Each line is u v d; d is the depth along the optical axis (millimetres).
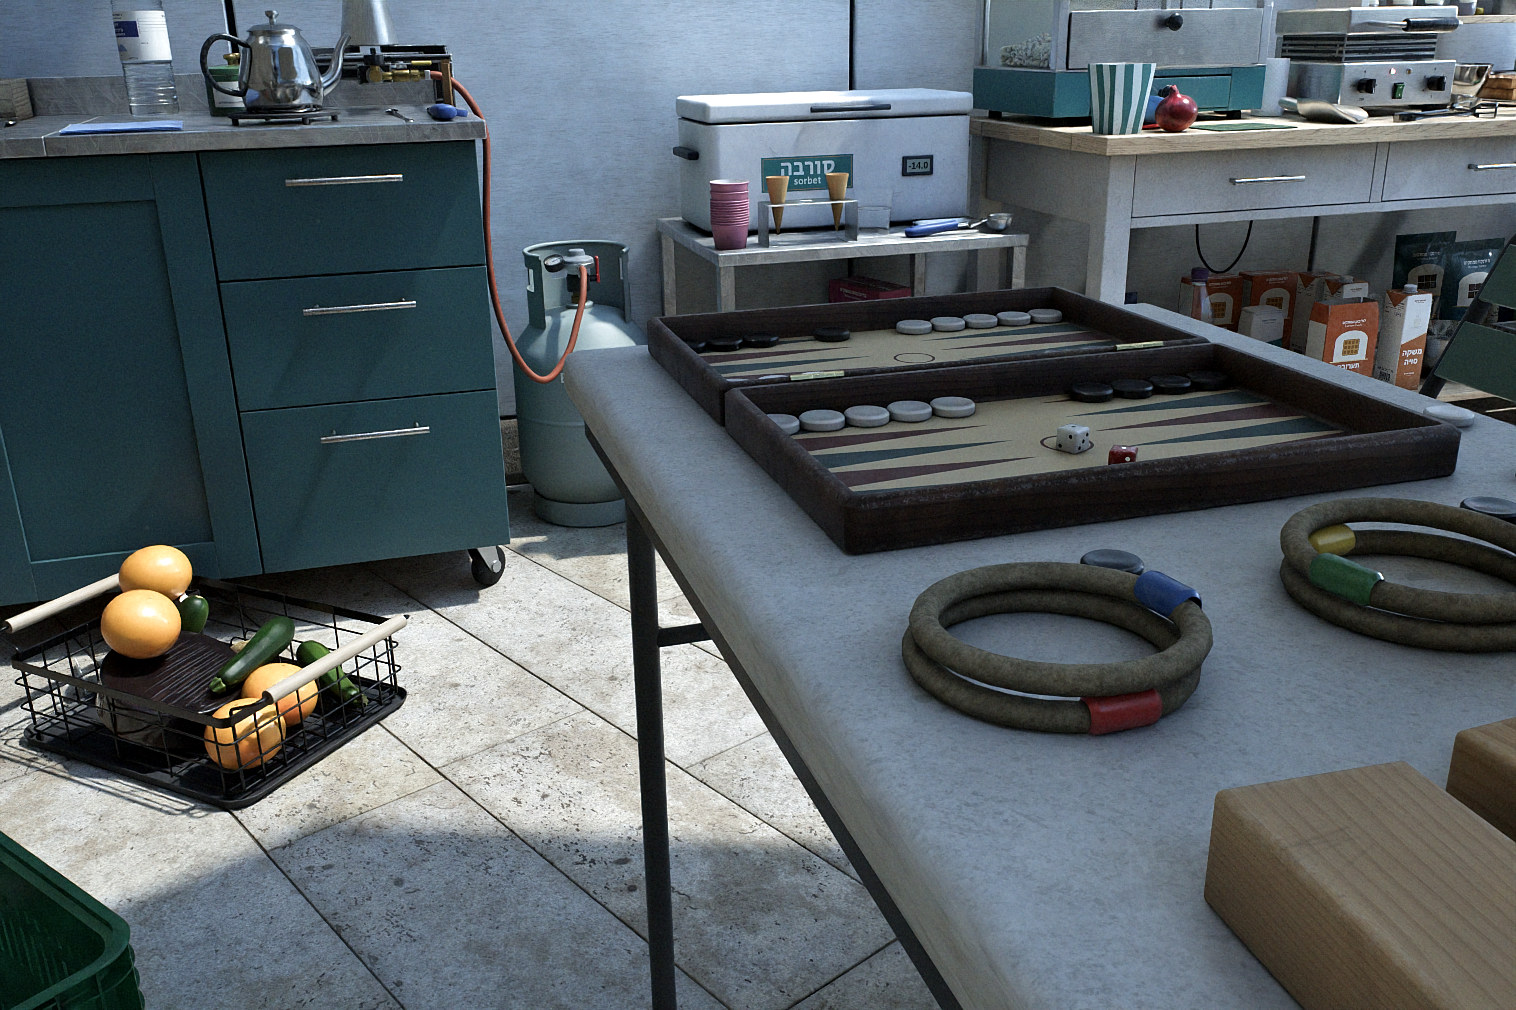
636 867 1679
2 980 1320
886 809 486
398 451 2319
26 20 2520
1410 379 2982
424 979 1488
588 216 2948
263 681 1946
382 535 2359
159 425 2197
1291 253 3517
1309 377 913
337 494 2312
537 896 1626
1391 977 336
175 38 2602
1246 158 2601
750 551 713
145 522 2241
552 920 1582
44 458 2162
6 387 2111
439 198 2201
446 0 2721
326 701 2102
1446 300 3319
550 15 2789
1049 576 620
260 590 2185
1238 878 401
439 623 2382
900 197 2786
